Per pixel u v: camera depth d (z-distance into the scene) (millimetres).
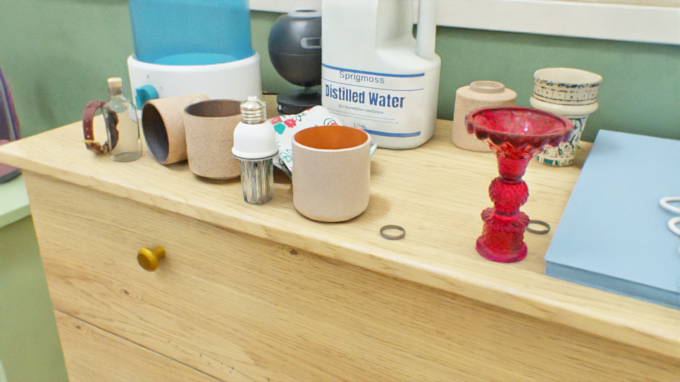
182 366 780
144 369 828
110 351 854
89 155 754
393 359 594
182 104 706
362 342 607
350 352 620
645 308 460
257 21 1030
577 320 462
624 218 563
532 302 475
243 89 829
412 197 644
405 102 748
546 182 685
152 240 716
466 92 770
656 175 657
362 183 580
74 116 1369
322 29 778
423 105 763
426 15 736
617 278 473
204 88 793
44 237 831
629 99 788
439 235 565
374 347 601
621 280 472
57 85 1358
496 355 532
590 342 483
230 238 648
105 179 689
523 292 479
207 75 788
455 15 850
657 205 589
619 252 506
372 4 715
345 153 553
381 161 742
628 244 518
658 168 675
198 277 698
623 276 472
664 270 481
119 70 1242
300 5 967
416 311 559
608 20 759
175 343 769
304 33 828
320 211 576
